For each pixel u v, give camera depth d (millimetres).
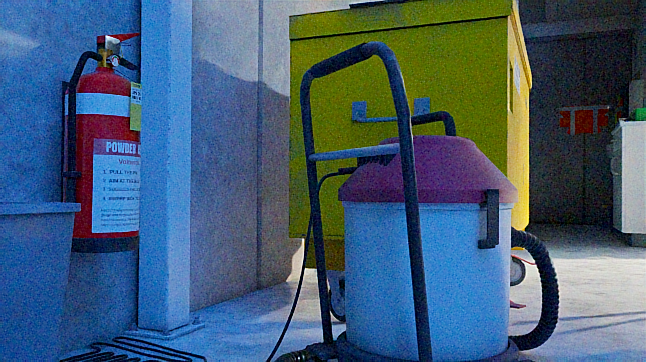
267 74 2220
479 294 927
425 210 914
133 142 1244
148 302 1489
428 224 914
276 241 2295
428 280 914
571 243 4267
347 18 1516
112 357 1263
